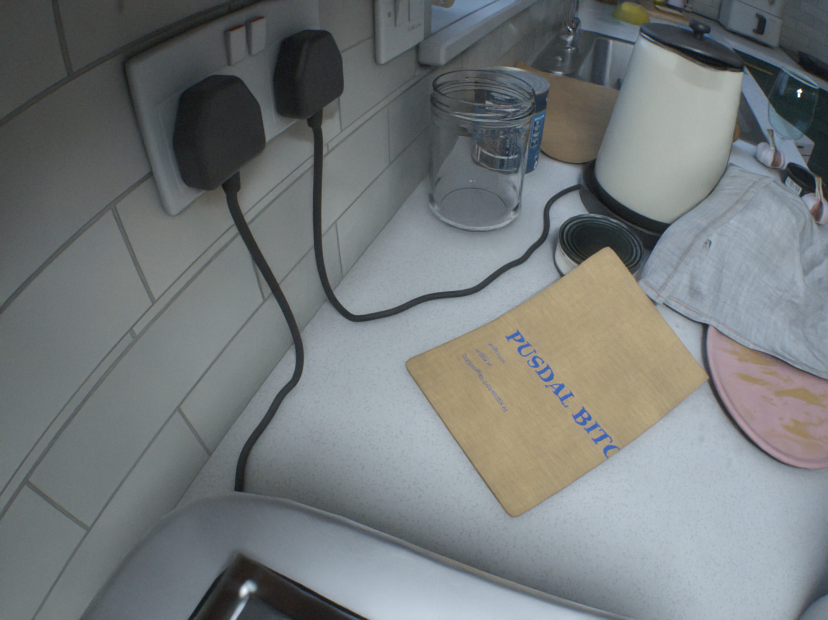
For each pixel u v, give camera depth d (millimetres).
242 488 303
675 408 351
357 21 325
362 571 105
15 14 104
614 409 347
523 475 313
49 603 178
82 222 176
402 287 444
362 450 332
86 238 181
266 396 361
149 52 169
